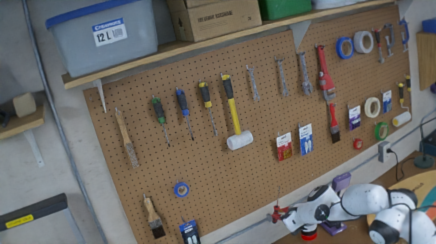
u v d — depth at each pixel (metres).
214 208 1.611
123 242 1.472
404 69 2.056
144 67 1.366
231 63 1.499
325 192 1.372
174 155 1.469
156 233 1.450
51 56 1.200
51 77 1.216
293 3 1.361
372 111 1.972
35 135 1.228
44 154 1.256
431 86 2.201
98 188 1.378
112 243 1.450
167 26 1.372
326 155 1.863
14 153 1.201
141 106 1.366
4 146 1.178
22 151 1.214
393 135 2.164
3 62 1.121
